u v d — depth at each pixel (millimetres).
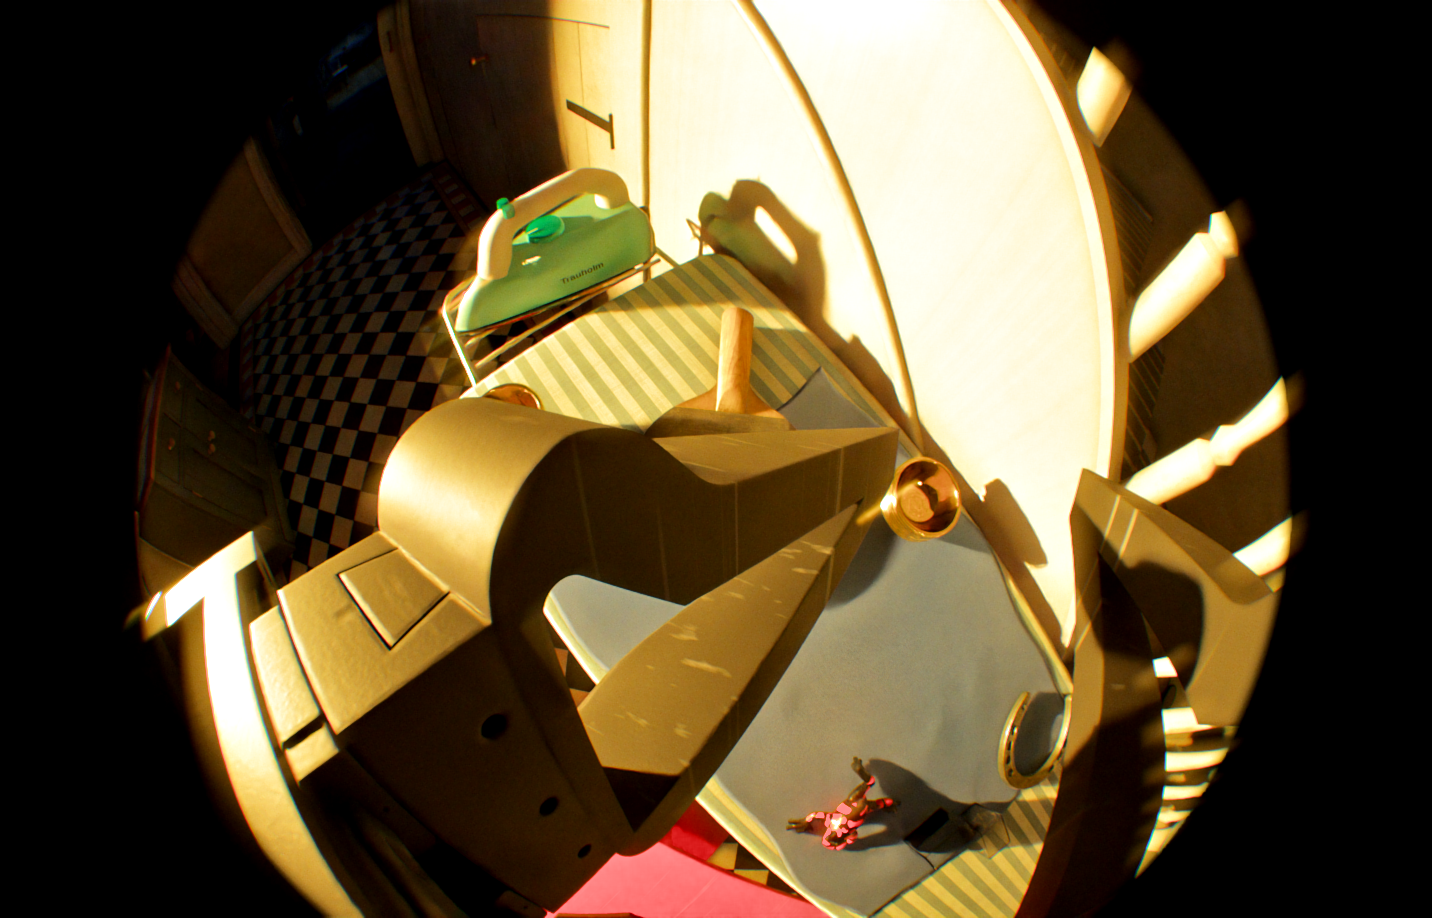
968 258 281
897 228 319
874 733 347
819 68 245
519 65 572
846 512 70
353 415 1301
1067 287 220
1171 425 715
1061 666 372
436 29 678
